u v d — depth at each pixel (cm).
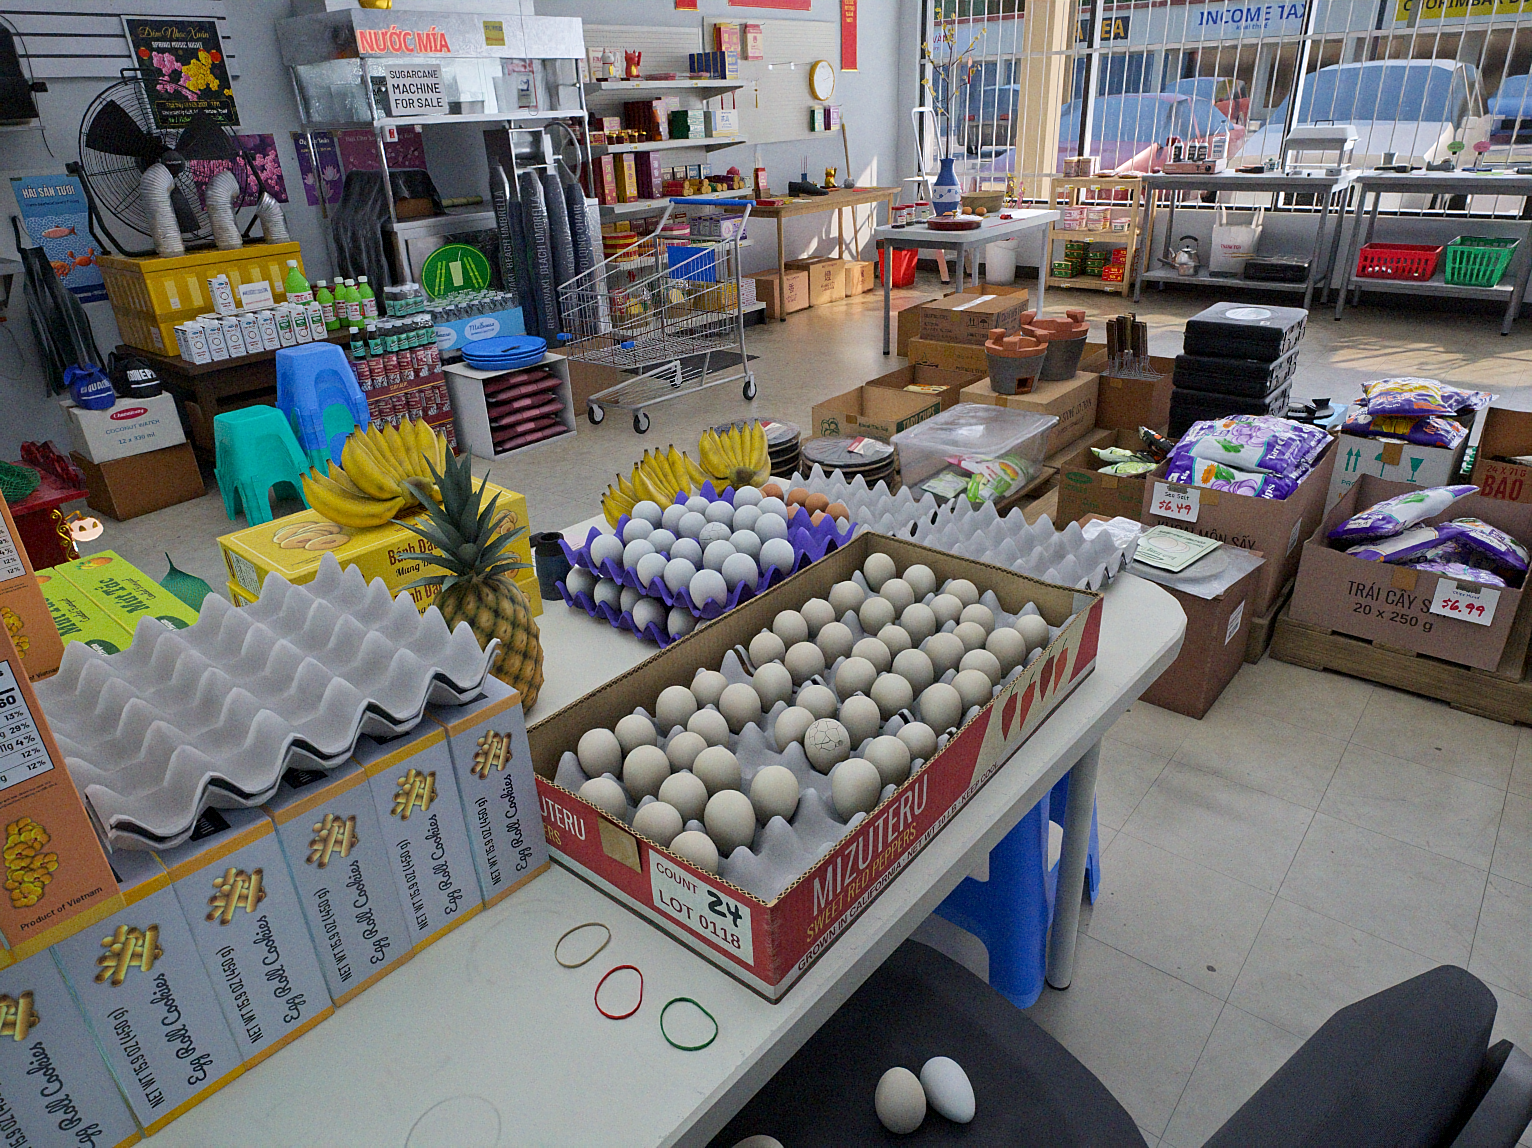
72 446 421.0
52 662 86.3
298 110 457.9
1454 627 231.0
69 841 59.3
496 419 436.2
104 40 393.1
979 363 430.6
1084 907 184.6
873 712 100.6
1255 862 193.5
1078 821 151.9
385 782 77.4
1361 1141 42.6
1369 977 167.7
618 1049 75.2
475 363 428.5
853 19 746.1
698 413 488.4
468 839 85.3
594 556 132.2
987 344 371.0
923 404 387.9
